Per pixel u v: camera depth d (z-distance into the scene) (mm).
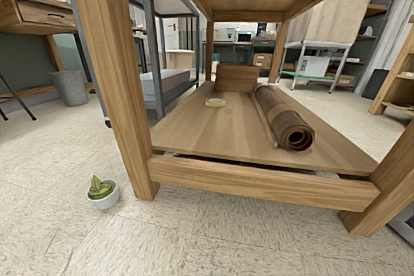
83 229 410
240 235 413
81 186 550
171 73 1232
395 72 1200
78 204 482
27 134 896
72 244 372
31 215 433
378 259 344
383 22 1855
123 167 656
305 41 1944
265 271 337
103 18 247
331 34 1843
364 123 1178
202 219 454
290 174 388
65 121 1087
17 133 904
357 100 1901
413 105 1255
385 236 394
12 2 809
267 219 456
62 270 320
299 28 2519
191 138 512
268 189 394
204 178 420
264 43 3325
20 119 1110
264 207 494
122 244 382
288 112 494
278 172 395
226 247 385
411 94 1234
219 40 3415
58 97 1660
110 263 342
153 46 677
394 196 312
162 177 454
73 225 418
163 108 853
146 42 3091
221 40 3407
